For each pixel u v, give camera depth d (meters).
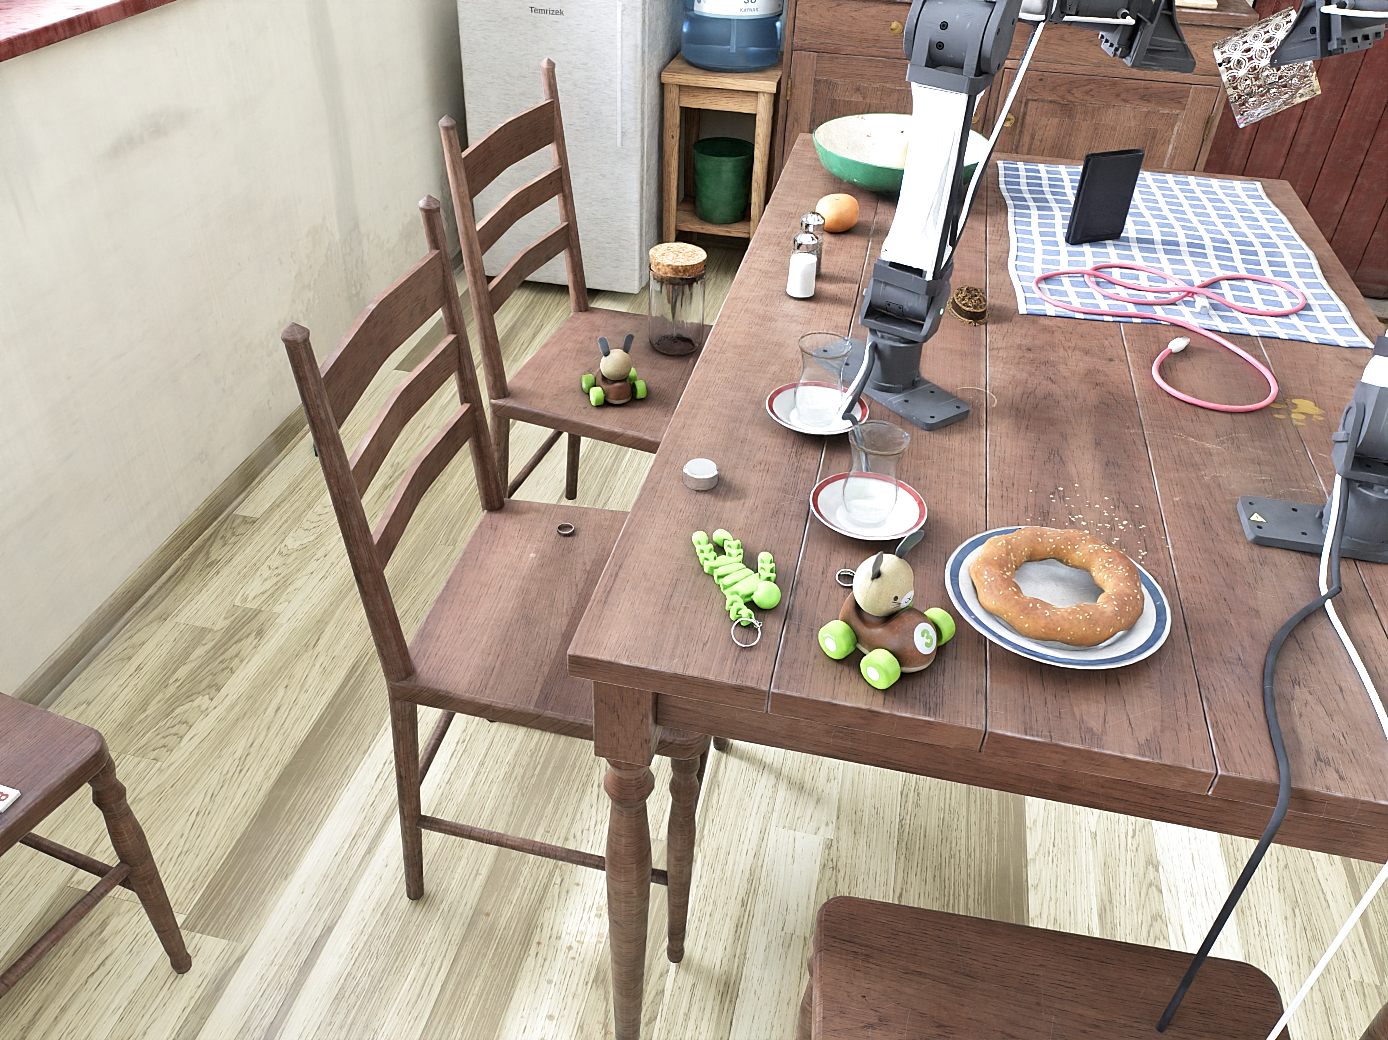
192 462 2.167
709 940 1.528
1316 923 1.576
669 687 0.900
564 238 1.983
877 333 1.230
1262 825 0.903
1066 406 1.249
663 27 2.889
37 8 1.680
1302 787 0.811
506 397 1.819
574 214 1.983
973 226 1.681
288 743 1.793
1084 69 2.602
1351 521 1.023
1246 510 1.075
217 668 1.926
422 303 1.320
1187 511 1.090
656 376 1.889
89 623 1.926
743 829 1.681
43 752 1.188
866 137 1.903
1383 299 3.306
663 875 1.402
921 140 1.114
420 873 1.536
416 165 2.932
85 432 1.859
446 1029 1.415
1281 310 1.451
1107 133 2.674
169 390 2.061
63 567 1.859
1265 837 0.807
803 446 1.166
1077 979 1.007
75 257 1.772
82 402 1.841
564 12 2.691
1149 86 2.591
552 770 1.763
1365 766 0.828
